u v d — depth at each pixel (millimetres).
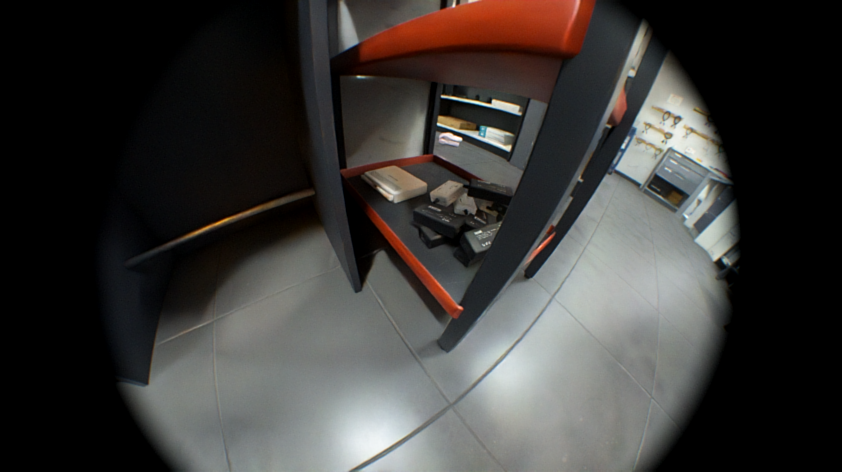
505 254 170
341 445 243
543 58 78
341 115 456
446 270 354
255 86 362
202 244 517
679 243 971
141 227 318
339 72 310
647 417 234
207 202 460
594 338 409
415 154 724
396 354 381
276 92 408
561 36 59
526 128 1152
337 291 477
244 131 421
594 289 540
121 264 231
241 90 346
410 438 265
